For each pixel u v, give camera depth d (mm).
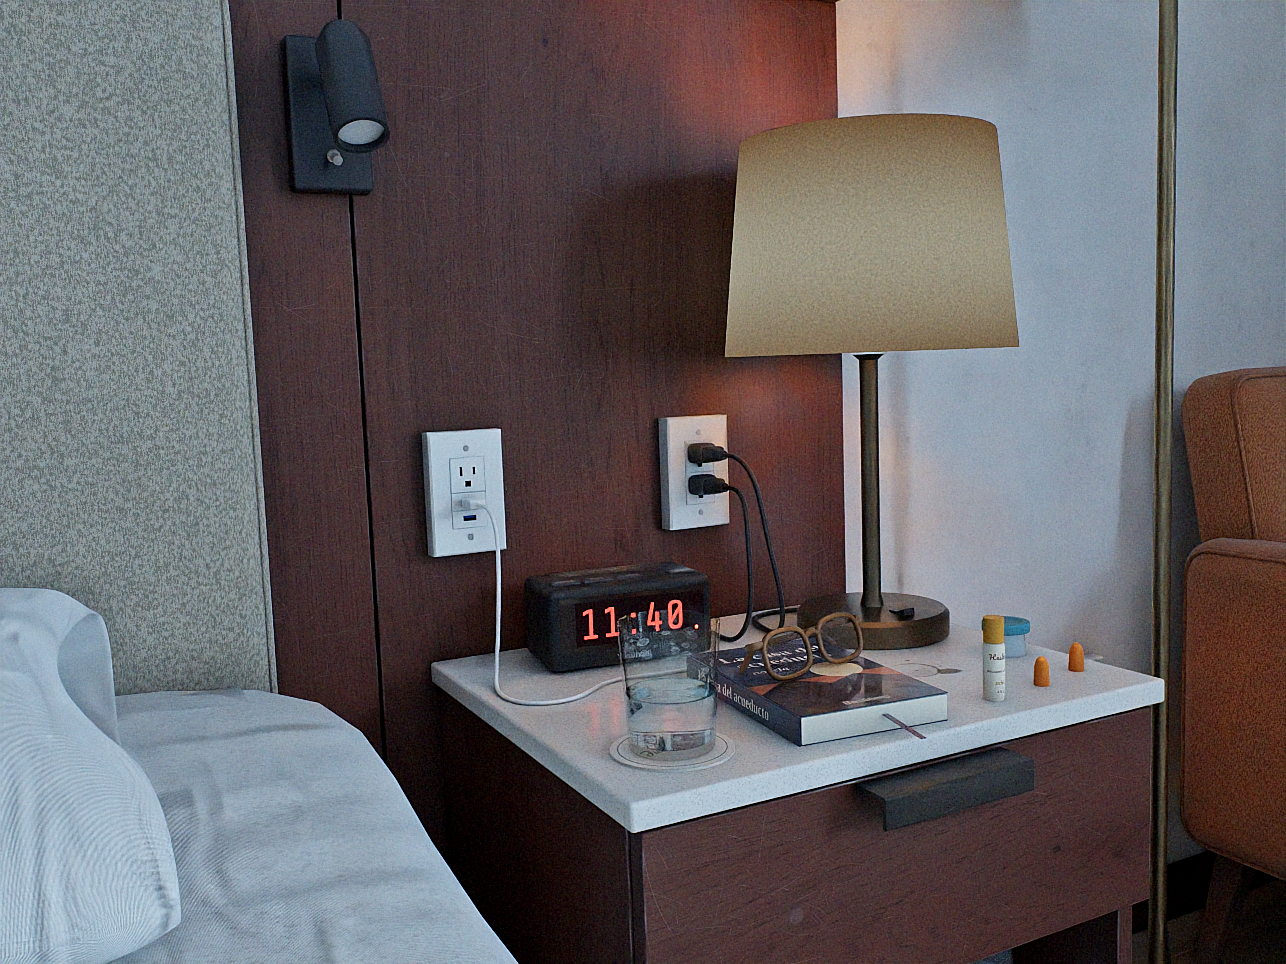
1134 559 1602
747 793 769
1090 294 1522
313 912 532
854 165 989
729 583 1257
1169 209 1176
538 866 906
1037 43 1445
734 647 1113
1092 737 930
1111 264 1536
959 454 1437
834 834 813
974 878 880
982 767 840
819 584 1314
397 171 1054
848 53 1312
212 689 976
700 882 763
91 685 865
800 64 1248
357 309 1053
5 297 879
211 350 956
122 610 936
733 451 1246
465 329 1095
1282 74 1670
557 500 1153
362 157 1016
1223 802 1459
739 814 774
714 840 766
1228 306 1654
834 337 997
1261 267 1681
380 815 658
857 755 811
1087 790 932
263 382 1013
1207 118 1602
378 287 1054
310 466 1038
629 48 1152
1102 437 1554
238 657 985
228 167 954
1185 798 1521
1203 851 1722
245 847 605
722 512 1222
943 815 815
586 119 1136
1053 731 909
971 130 1010
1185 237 1600
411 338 1072
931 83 1371
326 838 617
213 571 968
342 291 1039
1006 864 895
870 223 987
